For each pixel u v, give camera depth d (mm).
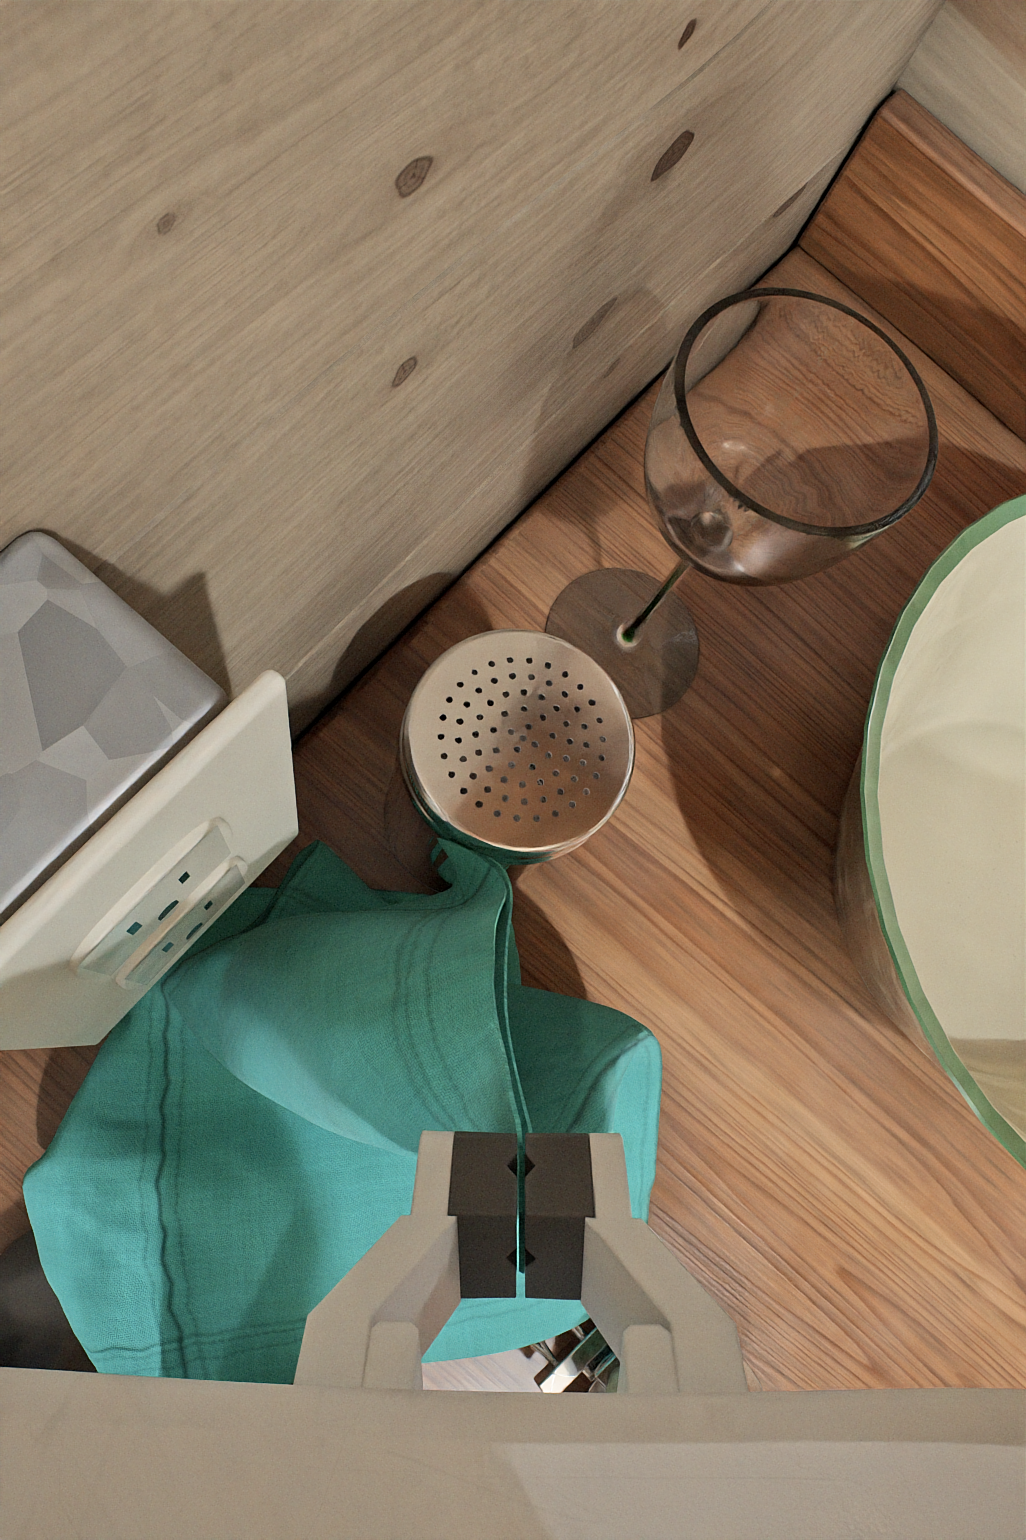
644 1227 131
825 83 319
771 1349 360
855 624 434
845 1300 369
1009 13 376
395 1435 98
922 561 448
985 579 344
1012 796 424
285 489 213
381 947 237
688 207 299
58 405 131
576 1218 133
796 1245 371
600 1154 143
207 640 240
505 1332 320
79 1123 311
